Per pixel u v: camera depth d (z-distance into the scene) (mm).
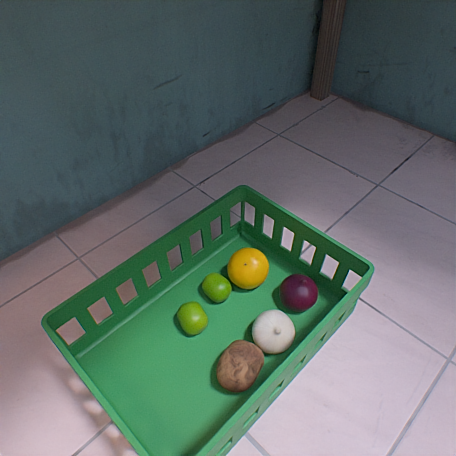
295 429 550
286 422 557
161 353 624
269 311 622
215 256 763
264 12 935
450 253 774
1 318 673
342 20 1053
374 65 1092
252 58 986
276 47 1031
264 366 610
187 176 940
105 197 869
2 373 606
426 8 929
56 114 692
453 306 690
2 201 701
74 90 694
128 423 552
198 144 1002
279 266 746
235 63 951
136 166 888
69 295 705
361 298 701
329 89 1190
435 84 1004
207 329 654
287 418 561
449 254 772
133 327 656
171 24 768
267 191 903
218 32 864
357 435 545
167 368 607
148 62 774
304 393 585
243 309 681
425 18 942
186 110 913
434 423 556
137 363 613
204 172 951
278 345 597
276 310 626
